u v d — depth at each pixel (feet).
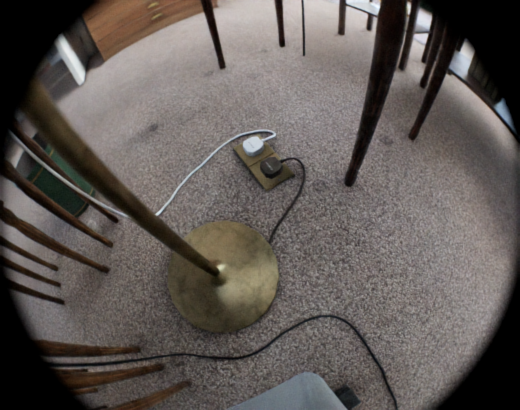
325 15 3.777
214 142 2.296
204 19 4.245
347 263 1.668
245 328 1.547
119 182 0.592
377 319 1.455
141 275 1.784
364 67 2.707
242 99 2.548
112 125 2.729
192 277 1.649
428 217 1.726
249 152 2.075
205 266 1.332
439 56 1.172
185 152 2.287
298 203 1.918
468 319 1.266
